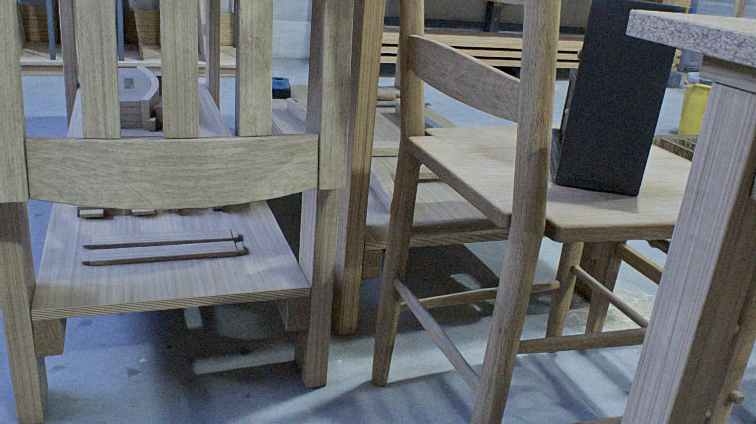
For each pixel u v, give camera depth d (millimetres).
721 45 412
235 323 1356
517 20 4517
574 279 1292
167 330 1311
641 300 1596
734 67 441
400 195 1073
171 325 1328
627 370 1320
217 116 2010
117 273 1091
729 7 4975
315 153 909
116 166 810
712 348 505
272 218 1351
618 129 833
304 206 1126
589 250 1496
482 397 831
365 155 1219
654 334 527
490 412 831
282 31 4036
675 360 508
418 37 903
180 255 1151
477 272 1660
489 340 811
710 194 470
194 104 823
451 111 3192
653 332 527
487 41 3887
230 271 1132
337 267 1329
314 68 1028
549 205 803
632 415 554
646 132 829
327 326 1148
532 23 660
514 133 1097
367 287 1542
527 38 669
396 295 1136
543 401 1207
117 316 1340
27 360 995
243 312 1397
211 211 1356
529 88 685
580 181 863
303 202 1131
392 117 2177
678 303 503
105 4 765
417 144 995
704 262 478
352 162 1216
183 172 835
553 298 1316
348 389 1192
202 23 3346
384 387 1206
